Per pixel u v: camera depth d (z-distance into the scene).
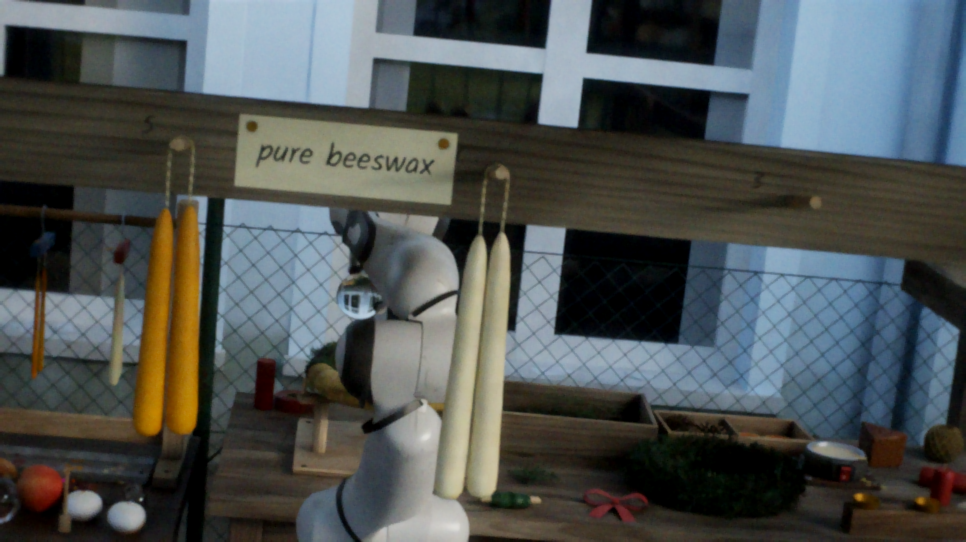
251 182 1.196
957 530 2.991
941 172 1.228
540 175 1.209
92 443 3.359
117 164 1.188
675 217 1.223
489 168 1.176
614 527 2.888
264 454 3.079
